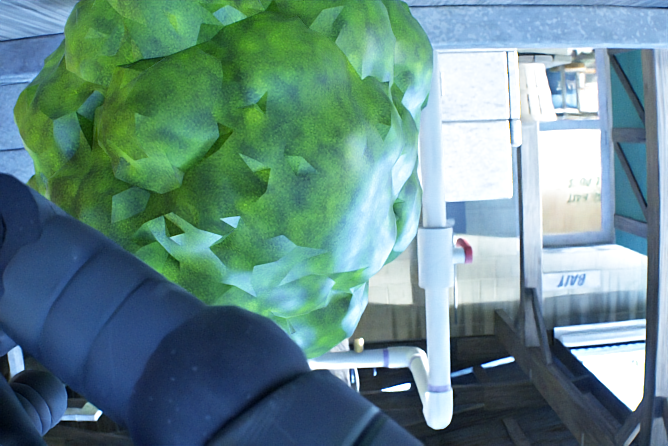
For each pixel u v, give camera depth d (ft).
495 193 3.190
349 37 0.694
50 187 0.660
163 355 0.268
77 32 0.649
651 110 10.072
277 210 0.643
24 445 0.271
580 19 1.323
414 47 0.813
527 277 18.308
